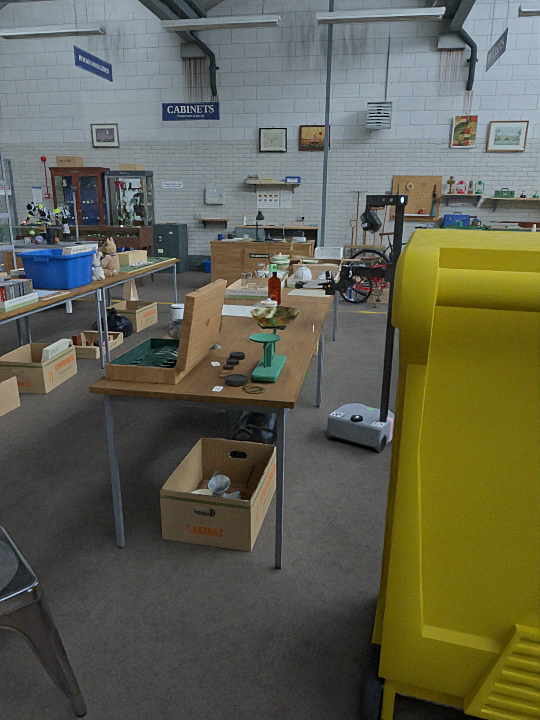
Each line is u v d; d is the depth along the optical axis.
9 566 1.417
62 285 3.970
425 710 1.509
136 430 3.316
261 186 9.919
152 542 2.240
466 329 1.071
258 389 1.932
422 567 1.263
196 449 2.609
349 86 9.171
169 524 2.229
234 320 3.036
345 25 8.914
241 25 6.823
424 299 0.930
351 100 9.229
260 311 2.264
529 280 0.907
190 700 1.533
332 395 3.940
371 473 2.824
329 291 2.995
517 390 1.078
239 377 2.012
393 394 3.973
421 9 6.345
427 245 1.062
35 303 3.464
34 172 10.619
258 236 9.701
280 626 1.806
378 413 3.198
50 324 6.034
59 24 9.719
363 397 3.907
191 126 9.829
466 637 1.278
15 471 2.804
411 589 1.266
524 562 1.185
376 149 9.387
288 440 3.201
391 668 1.353
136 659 1.669
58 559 2.127
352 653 1.700
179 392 1.908
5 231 11.102
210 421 3.461
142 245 8.497
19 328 4.645
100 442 3.148
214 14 9.218
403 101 9.090
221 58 9.403
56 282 3.968
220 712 1.498
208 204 10.191
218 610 1.873
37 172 10.609
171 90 9.707
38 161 10.540
